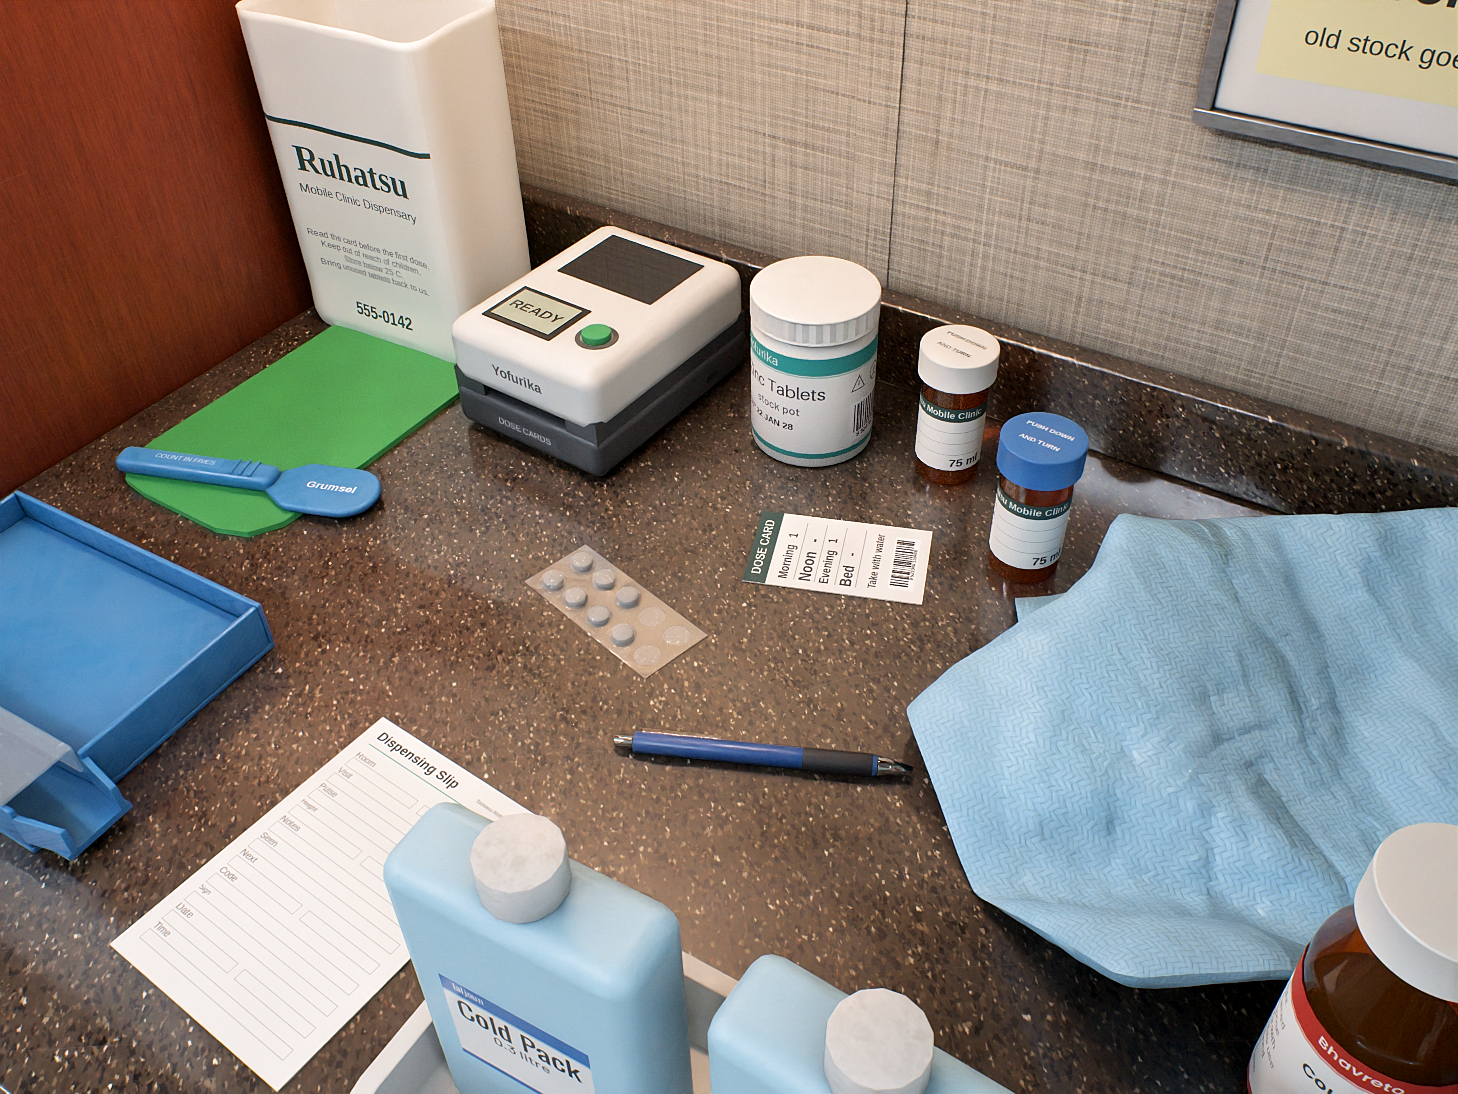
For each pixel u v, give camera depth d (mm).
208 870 549
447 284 792
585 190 883
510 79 861
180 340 818
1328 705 594
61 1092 479
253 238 839
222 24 766
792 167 780
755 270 816
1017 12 651
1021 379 755
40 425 754
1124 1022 493
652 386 749
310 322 880
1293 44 580
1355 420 681
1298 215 635
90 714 598
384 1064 456
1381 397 666
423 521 721
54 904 540
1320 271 645
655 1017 368
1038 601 648
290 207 823
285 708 619
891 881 542
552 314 741
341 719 613
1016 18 653
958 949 517
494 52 753
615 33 793
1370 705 600
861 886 540
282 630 659
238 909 534
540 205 886
